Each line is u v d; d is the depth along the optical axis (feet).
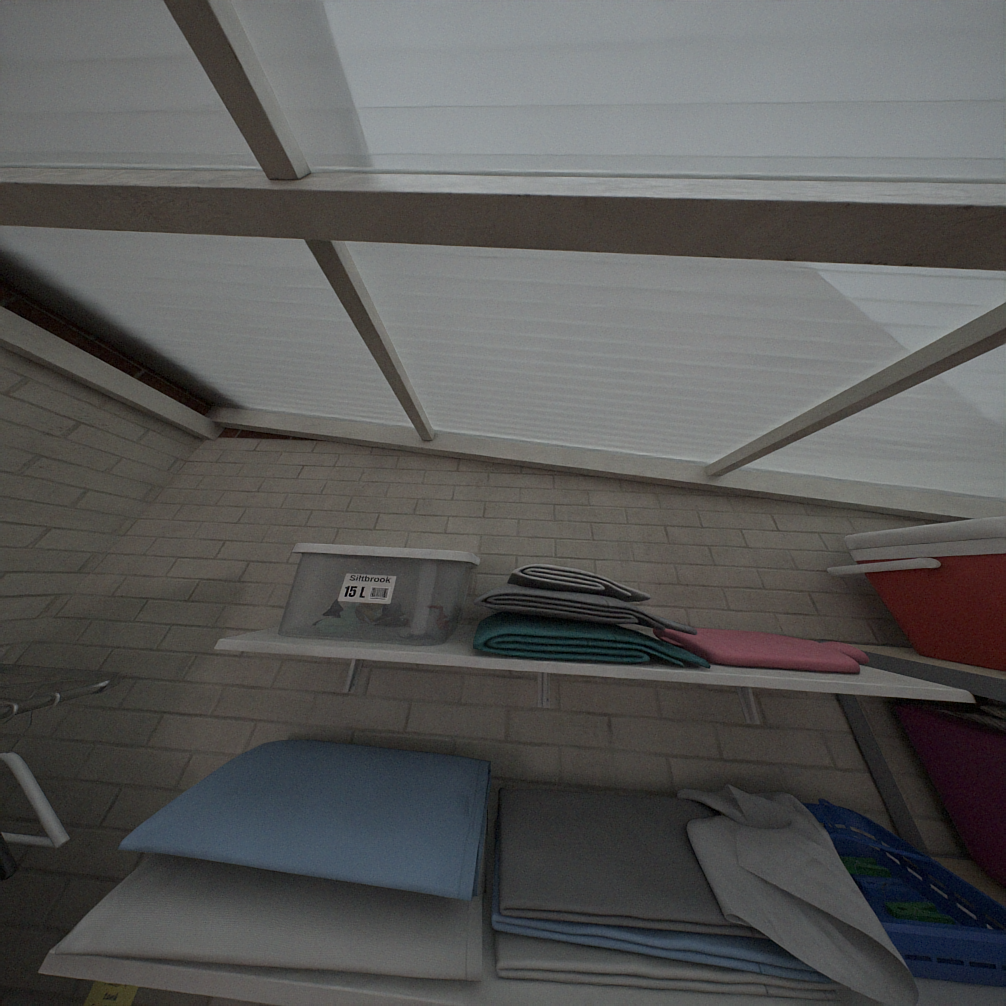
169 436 2.852
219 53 0.756
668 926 0.939
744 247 0.881
